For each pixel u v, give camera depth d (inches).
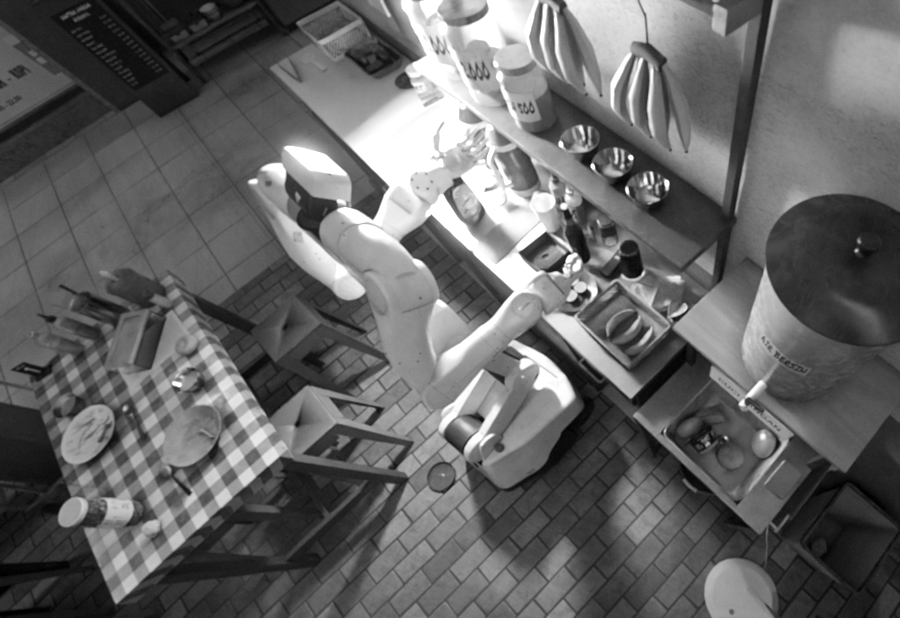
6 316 86.47
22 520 70.08
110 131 109.22
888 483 53.14
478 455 60.90
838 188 25.85
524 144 38.08
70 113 105.94
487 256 51.15
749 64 22.49
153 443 47.25
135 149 106.08
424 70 42.16
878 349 22.79
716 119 28.83
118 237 94.64
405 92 61.60
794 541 60.48
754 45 21.41
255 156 103.91
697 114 29.76
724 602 66.83
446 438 59.96
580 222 52.40
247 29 125.90
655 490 74.56
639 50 23.80
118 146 106.74
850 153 23.43
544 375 69.41
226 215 96.70
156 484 45.50
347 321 79.93
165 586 67.11
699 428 47.24
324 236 26.67
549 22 27.17
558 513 73.04
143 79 103.18
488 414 63.90
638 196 35.67
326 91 62.01
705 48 24.98
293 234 32.69
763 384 32.30
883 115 20.47
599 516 72.87
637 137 37.16
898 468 48.05
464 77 37.31
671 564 70.27
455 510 72.94
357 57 63.21
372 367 82.44
